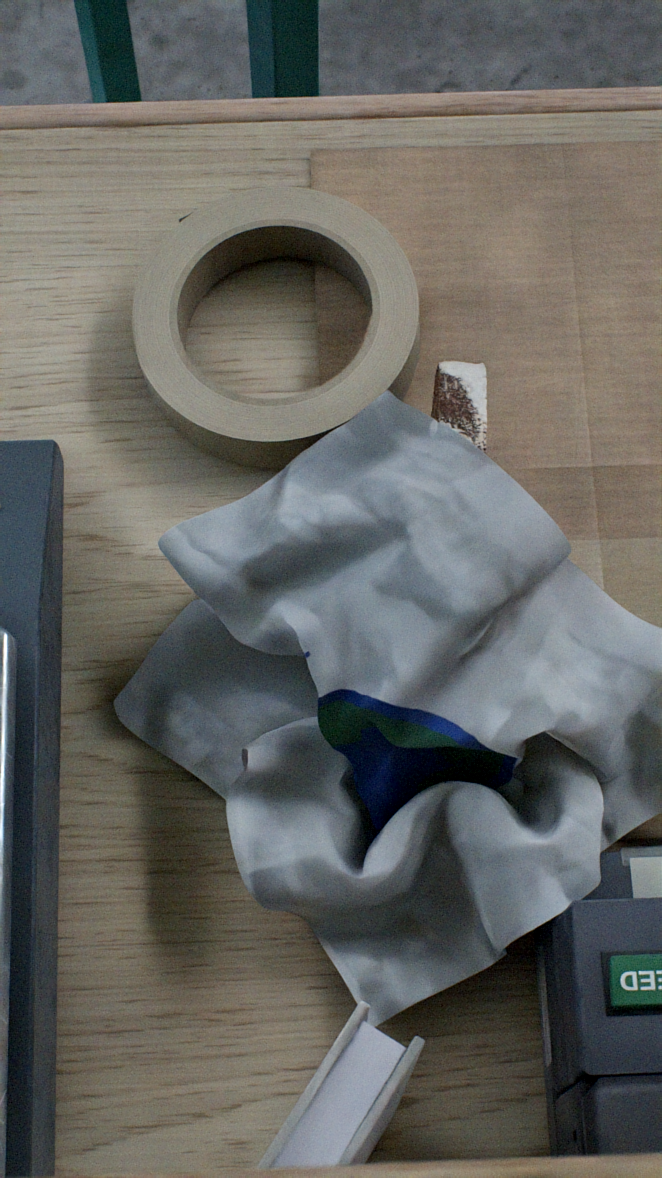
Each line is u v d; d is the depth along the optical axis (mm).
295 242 741
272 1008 654
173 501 721
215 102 784
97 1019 652
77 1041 650
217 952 661
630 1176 195
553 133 780
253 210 733
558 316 744
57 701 673
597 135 779
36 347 744
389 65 1863
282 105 783
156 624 703
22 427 732
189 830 676
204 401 706
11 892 605
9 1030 589
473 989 656
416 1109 642
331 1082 438
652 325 743
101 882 669
